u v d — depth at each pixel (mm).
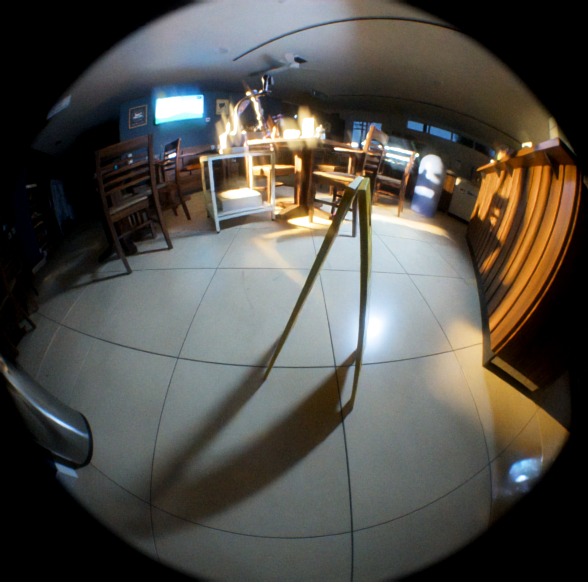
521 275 453
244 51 1144
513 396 402
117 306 760
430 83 1297
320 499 293
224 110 2480
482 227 1259
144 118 1481
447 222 2499
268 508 264
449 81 915
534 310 322
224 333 722
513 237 584
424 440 400
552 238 213
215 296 881
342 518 235
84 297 770
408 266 1196
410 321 812
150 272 1010
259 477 342
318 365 642
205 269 1048
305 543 164
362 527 197
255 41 893
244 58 1383
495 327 588
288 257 1176
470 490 170
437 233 1892
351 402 485
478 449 297
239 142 1177
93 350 524
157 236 1439
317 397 551
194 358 620
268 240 1347
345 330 767
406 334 753
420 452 370
